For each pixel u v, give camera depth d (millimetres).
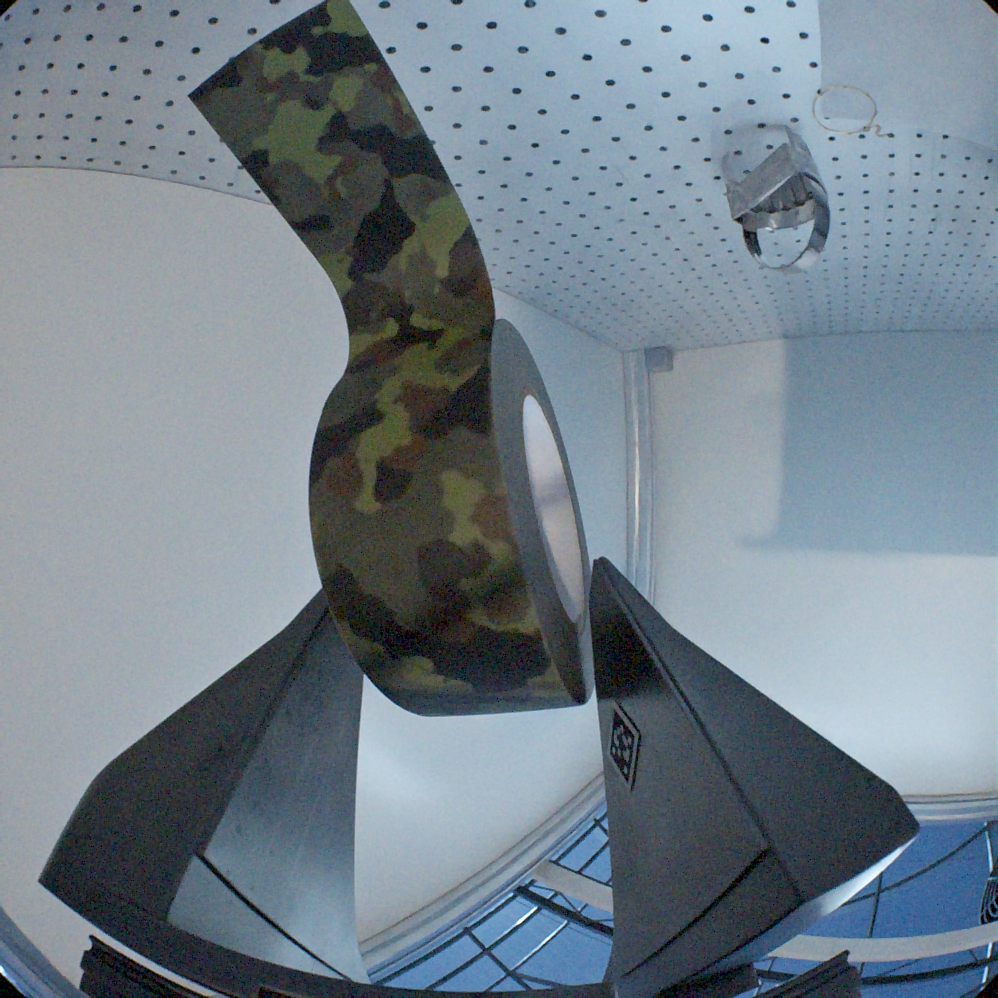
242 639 291
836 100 141
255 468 304
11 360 153
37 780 140
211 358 273
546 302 550
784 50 120
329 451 73
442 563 64
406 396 73
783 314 513
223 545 284
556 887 482
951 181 151
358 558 68
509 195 317
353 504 69
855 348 526
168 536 252
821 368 568
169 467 253
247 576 298
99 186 176
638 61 162
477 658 68
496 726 506
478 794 481
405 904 380
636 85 183
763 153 220
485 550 62
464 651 67
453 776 451
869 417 521
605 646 84
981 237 189
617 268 445
